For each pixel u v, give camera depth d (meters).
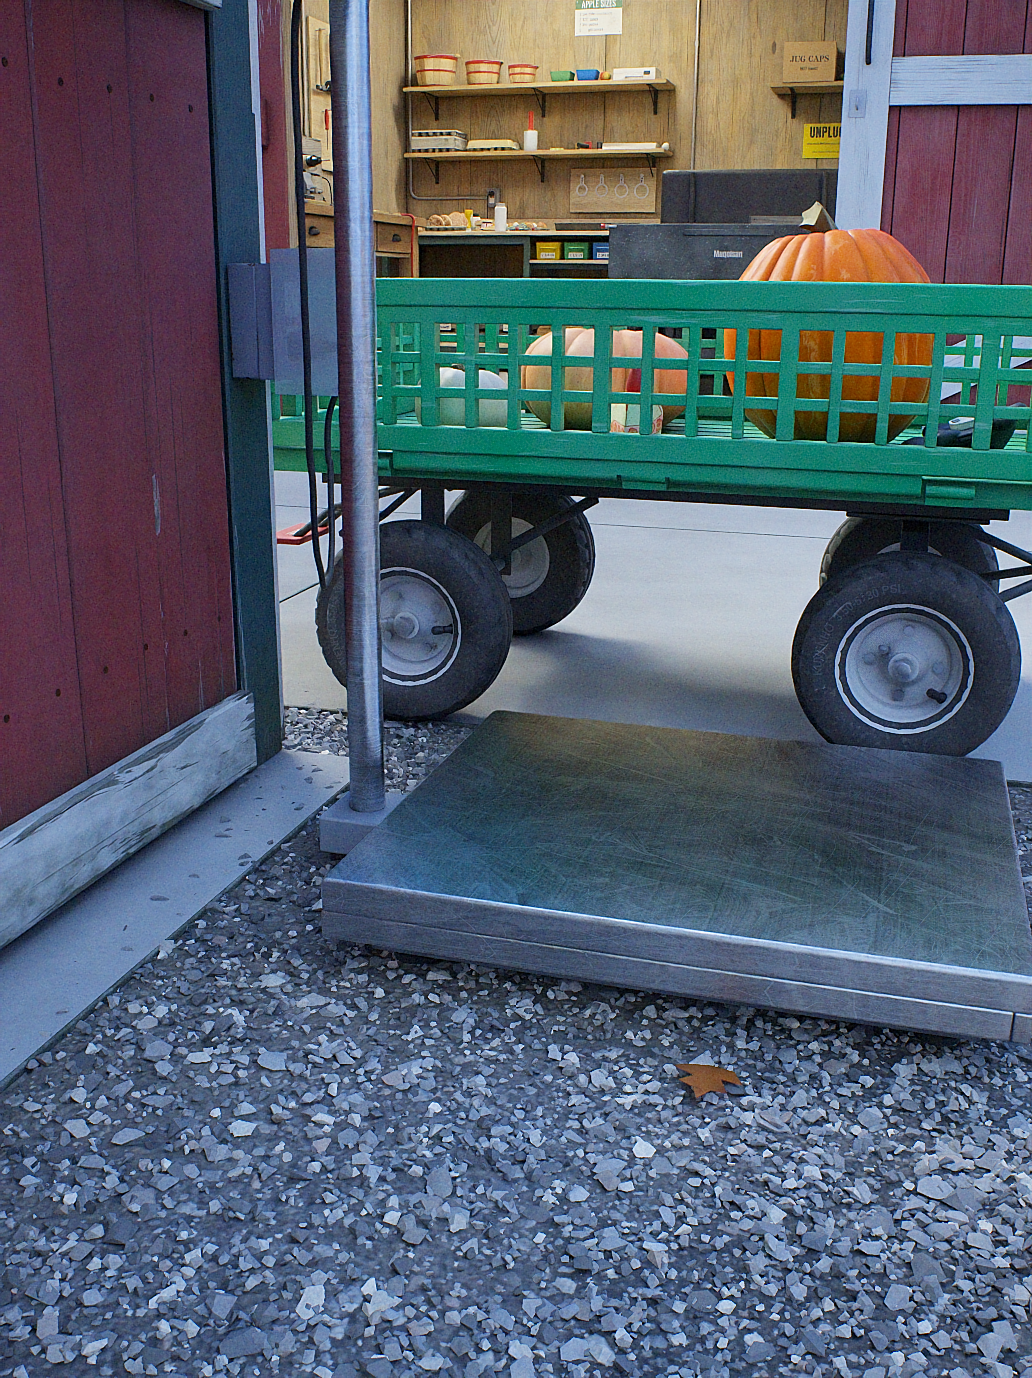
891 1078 0.935
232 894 1.212
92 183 1.101
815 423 1.540
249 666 1.464
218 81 1.280
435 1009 1.015
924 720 1.481
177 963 1.083
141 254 1.183
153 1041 0.966
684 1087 0.924
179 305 1.252
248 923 1.147
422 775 1.489
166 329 1.234
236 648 1.444
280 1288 0.733
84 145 1.085
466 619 1.598
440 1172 0.824
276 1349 0.688
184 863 1.260
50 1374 0.669
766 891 1.023
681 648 2.022
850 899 1.010
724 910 0.992
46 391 1.070
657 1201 0.807
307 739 1.621
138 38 1.142
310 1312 0.713
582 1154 0.847
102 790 1.170
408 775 1.505
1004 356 1.829
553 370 1.459
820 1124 0.883
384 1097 0.910
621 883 1.036
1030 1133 0.868
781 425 1.404
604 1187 0.820
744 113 8.018
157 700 1.282
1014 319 1.308
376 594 1.205
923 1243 0.766
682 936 0.961
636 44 8.085
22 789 1.089
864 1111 0.888
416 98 8.569
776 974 0.947
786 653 2.000
